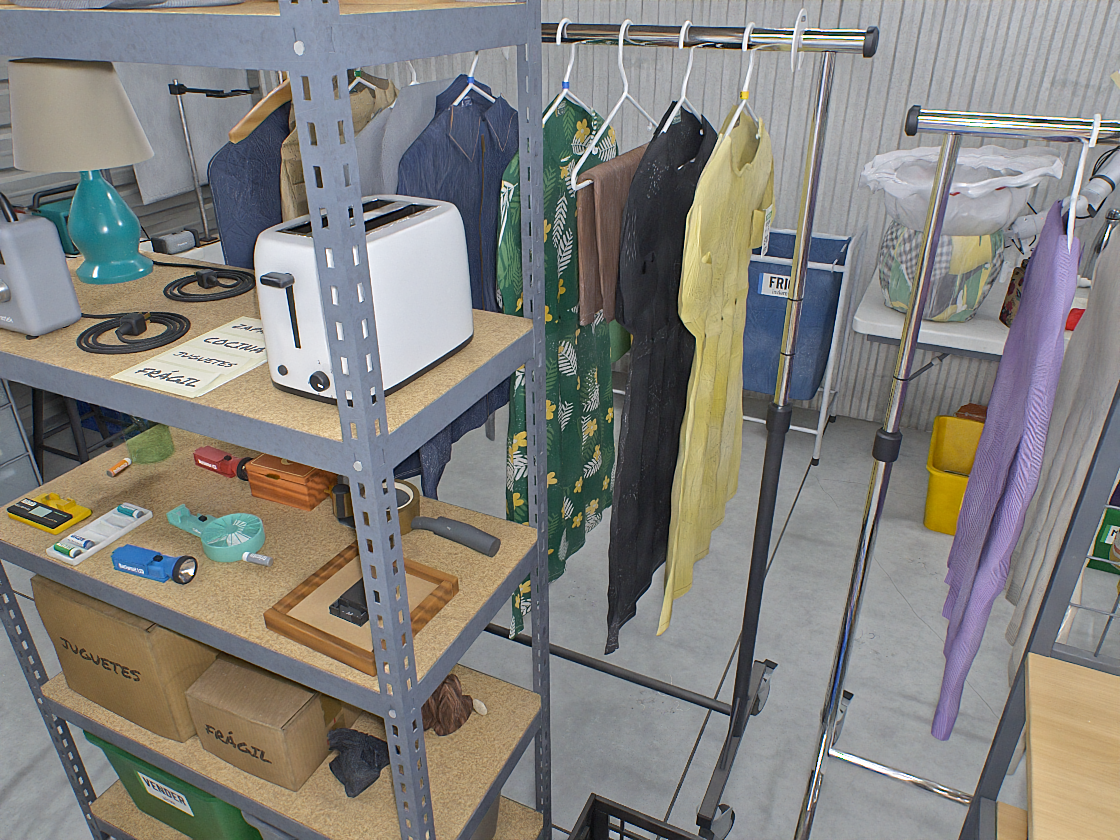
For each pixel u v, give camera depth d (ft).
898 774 5.589
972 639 4.004
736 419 5.898
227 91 12.758
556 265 4.932
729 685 7.293
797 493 9.992
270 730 4.397
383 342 3.123
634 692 7.223
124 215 4.432
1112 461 3.093
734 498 9.902
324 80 2.340
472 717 5.038
